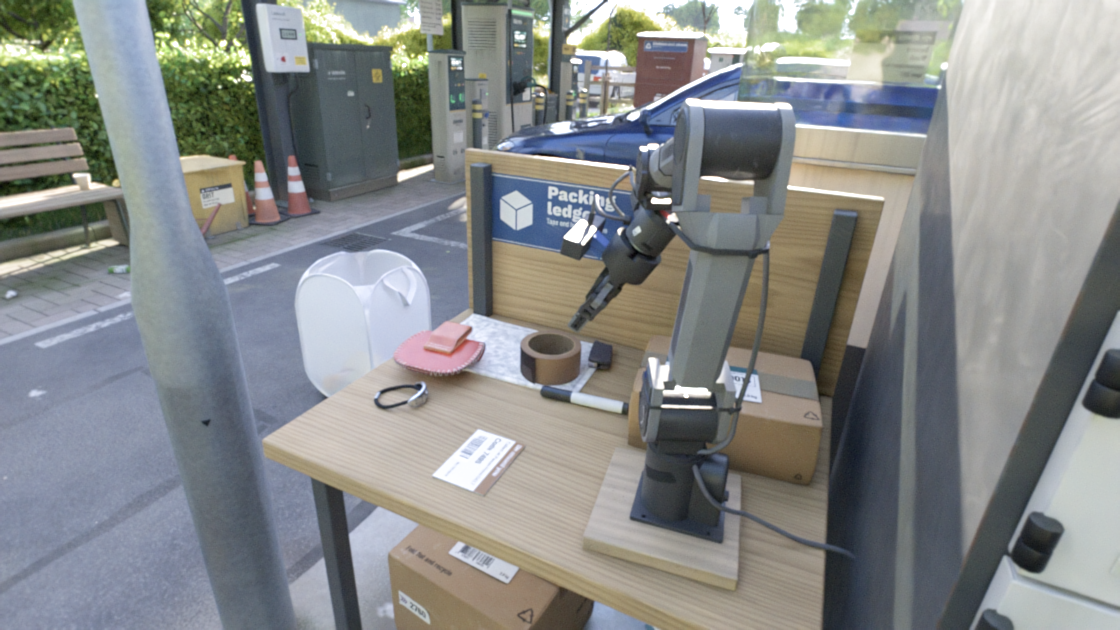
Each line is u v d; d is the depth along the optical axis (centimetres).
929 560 37.5
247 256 396.1
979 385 35.3
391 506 67.1
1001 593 29.8
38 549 163.9
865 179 107.4
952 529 34.6
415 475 69.5
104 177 449.5
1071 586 27.8
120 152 89.3
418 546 101.0
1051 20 36.8
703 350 51.2
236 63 534.2
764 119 43.4
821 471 73.2
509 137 453.5
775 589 56.5
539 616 89.5
